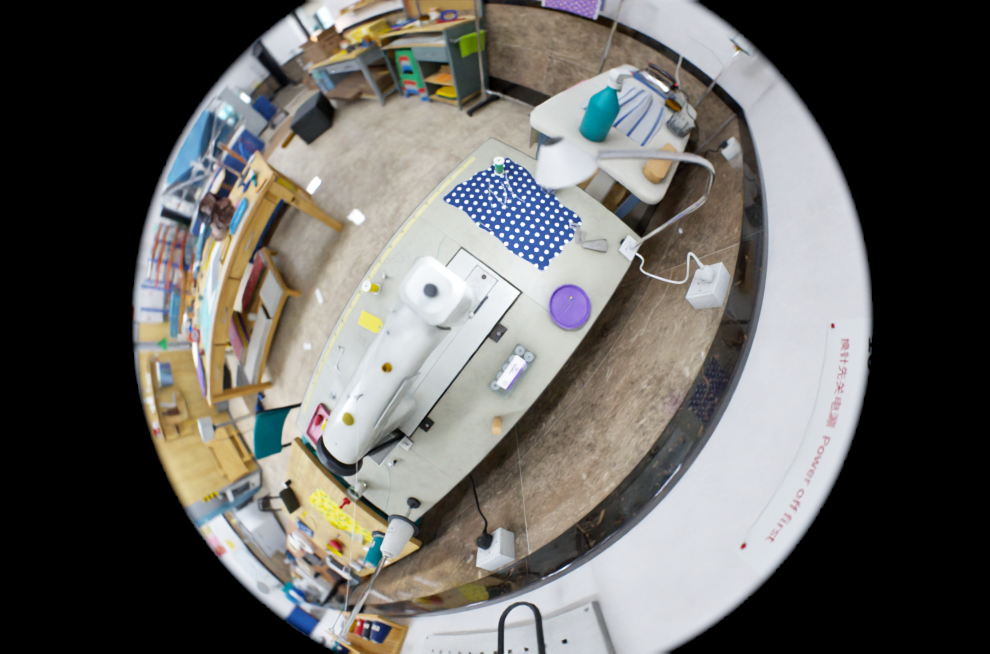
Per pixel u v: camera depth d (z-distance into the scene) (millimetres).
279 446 631
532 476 521
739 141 307
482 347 525
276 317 1144
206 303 508
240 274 642
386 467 515
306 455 497
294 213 1339
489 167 541
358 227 1319
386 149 1343
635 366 484
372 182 1332
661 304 532
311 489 490
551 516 333
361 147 1351
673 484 189
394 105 1370
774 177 162
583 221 533
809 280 88
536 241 532
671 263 593
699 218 519
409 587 328
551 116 455
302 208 876
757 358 175
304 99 1462
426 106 1360
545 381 521
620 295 887
